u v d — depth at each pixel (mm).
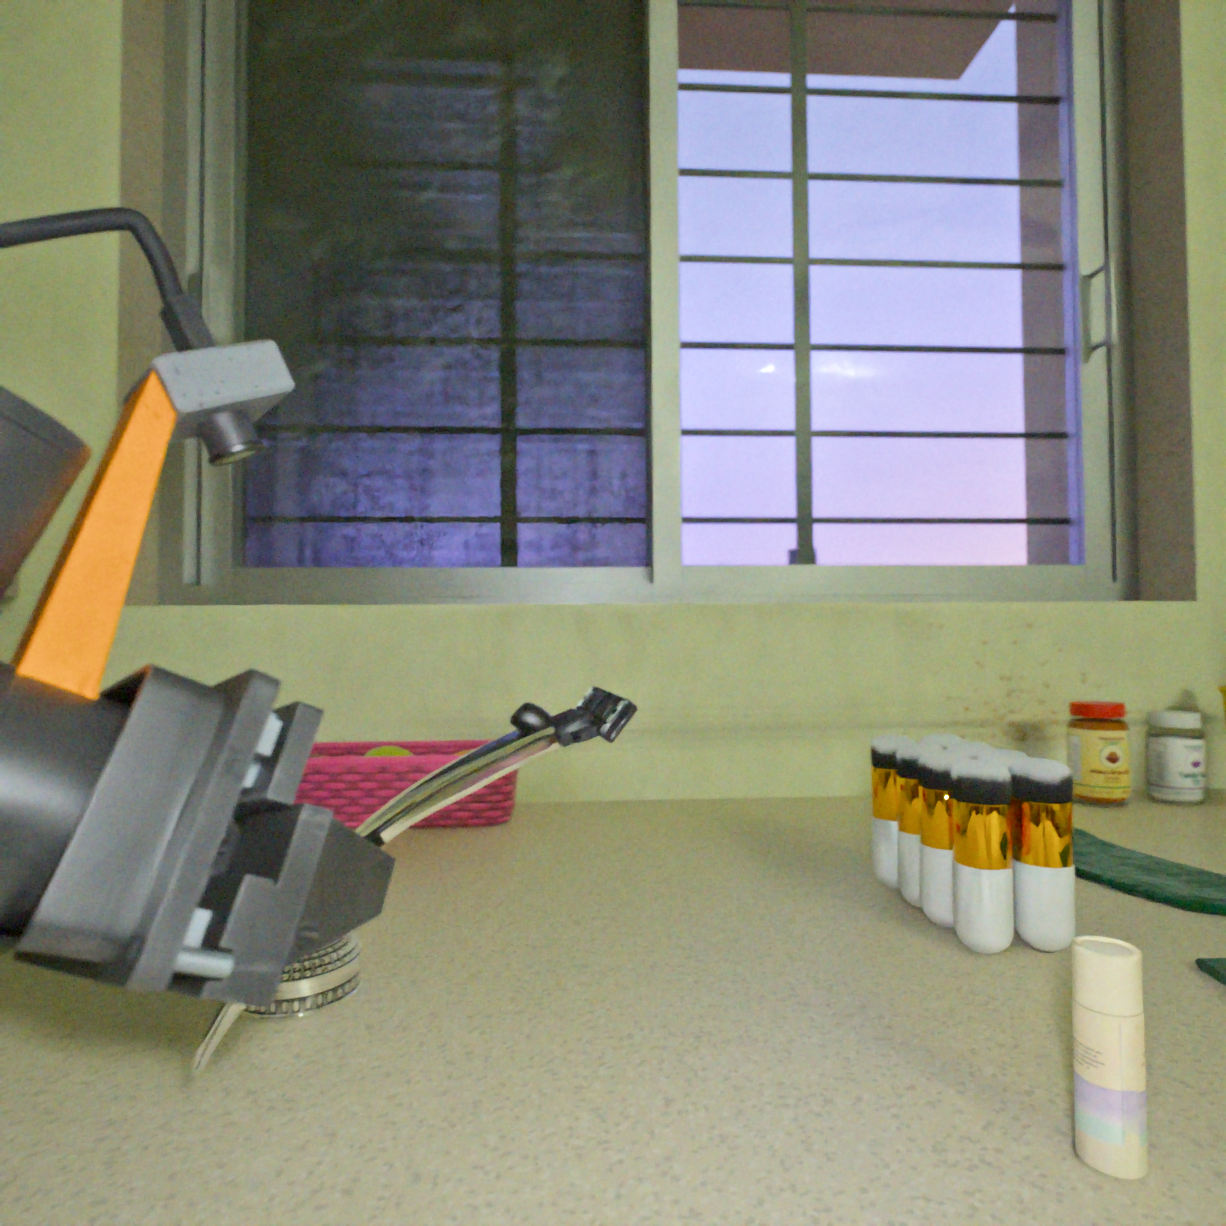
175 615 792
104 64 804
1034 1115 273
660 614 823
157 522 873
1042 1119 271
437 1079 298
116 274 799
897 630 839
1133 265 955
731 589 915
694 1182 241
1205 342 871
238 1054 316
